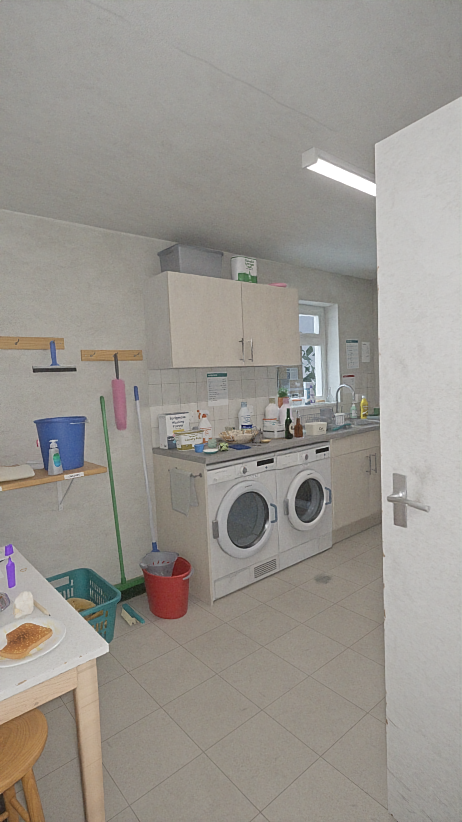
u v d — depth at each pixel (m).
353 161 2.034
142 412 2.970
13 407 2.451
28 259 2.479
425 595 1.180
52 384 2.584
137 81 1.426
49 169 1.977
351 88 1.511
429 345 1.114
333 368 4.415
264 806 1.390
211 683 1.963
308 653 2.143
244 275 3.243
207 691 1.914
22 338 2.454
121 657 2.179
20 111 1.553
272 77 1.437
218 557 2.680
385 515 1.265
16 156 1.853
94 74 1.385
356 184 2.138
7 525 2.449
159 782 1.490
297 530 3.145
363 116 1.679
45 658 0.993
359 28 1.249
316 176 2.170
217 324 2.956
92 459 2.754
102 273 2.761
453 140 1.025
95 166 1.969
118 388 2.769
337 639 2.245
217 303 2.951
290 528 3.094
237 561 2.781
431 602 1.167
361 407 4.293
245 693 1.891
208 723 1.736
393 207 1.165
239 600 2.684
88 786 1.046
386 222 1.186
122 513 2.897
